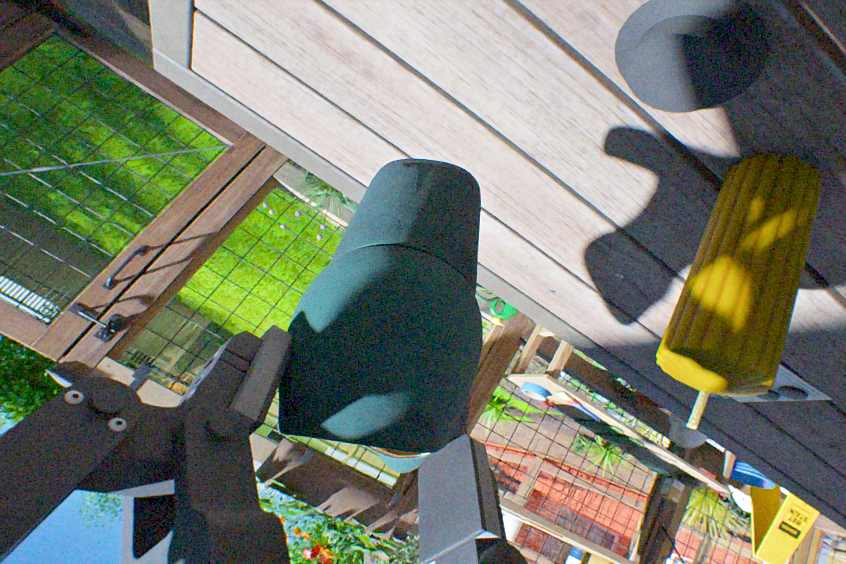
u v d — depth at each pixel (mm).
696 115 261
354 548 1576
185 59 430
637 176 321
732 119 253
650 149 296
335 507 1566
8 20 1590
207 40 393
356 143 434
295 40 349
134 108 3204
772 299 215
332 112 408
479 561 112
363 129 412
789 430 552
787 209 238
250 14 344
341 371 111
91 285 1561
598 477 5427
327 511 1552
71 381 1477
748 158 268
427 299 125
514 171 374
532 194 388
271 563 69
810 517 2387
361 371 110
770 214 237
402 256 134
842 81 211
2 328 1436
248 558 68
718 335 208
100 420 74
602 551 1765
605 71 263
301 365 116
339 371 111
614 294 465
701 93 225
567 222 400
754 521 2428
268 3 327
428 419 114
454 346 125
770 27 206
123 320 1579
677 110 239
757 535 2392
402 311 120
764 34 205
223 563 65
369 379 110
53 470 64
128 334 1594
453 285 136
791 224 234
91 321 1542
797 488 712
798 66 214
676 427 2273
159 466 82
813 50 206
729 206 253
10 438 63
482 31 275
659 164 303
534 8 249
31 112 4309
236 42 380
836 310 343
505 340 2176
